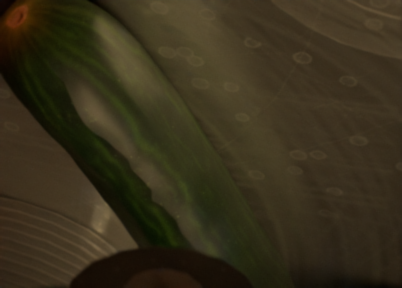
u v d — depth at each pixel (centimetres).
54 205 41.4
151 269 8.1
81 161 30.4
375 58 29.2
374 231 37.3
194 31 30.0
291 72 30.6
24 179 40.1
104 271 8.1
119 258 8.3
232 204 34.2
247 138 34.1
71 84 27.4
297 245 39.6
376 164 33.7
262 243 36.6
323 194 36.0
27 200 41.5
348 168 34.2
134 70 28.9
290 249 40.0
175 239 32.7
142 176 30.3
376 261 39.2
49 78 27.3
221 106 32.9
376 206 35.9
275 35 29.3
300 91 31.3
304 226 38.2
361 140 32.7
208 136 34.5
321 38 29.0
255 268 36.1
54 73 27.2
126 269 8.1
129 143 29.3
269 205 37.5
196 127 32.2
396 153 32.9
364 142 32.8
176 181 31.1
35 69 27.2
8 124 36.8
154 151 30.1
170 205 31.6
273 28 29.1
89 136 28.5
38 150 37.9
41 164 38.8
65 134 28.7
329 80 30.5
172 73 32.0
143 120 29.3
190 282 7.9
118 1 29.6
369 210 36.2
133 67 28.9
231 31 29.6
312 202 36.6
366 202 35.8
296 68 30.4
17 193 41.2
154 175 30.5
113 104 28.3
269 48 29.9
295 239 39.2
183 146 31.3
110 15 28.8
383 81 30.0
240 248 34.9
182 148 31.2
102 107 28.1
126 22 30.4
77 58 27.3
